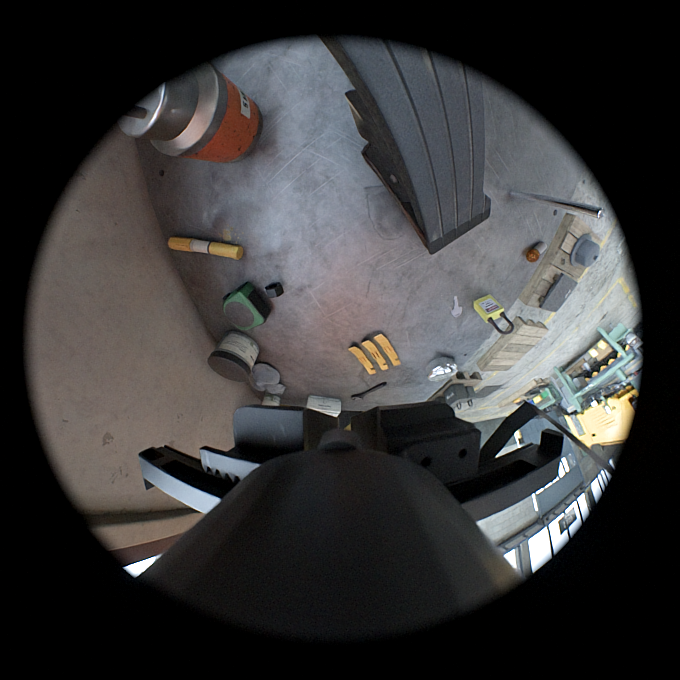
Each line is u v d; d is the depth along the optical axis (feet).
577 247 1.227
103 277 0.352
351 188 0.487
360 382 1.552
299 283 0.828
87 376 0.302
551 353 4.643
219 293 0.880
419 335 1.045
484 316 0.725
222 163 0.380
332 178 0.462
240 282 0.826
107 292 0.389
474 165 0.205
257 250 0.693
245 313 0.833
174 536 0.449
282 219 0.588
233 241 0.651
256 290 0.865
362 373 1.429
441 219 0.383
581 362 3.806
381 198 0.505
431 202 0.322
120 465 0.363
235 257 0.652
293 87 0.190
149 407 0.653
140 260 0.540
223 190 0.468
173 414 0.843
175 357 0.905
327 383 1.603
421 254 0.658
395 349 1.167
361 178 0.455
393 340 1.098
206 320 1.058
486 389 7.289
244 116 0.204
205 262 0.723
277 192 0.501
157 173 0.327
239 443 0.166
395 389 1.641
